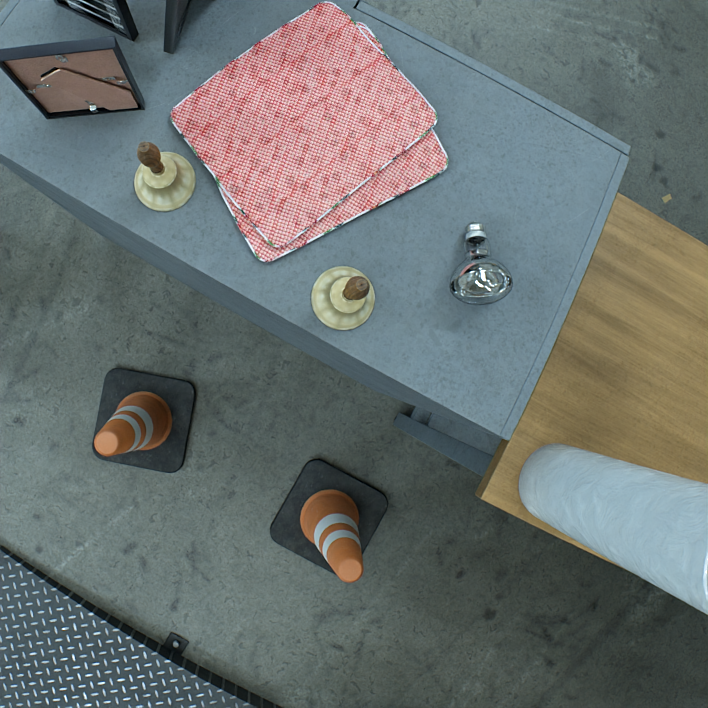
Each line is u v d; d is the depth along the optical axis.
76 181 0.841
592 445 0.920
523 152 0.857
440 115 0.869
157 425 1.633
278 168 0.834
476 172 0.849
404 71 0.884
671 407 0.933
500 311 0.804
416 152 0.846
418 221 0.832
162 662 1.550
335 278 0.784
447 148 0.857
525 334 0.797
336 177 0.830
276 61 0.874
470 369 0.786
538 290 0.811
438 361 0.788
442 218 0.833
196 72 0.881
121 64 0.724
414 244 0.825
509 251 0.823
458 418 0.863
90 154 0.851
